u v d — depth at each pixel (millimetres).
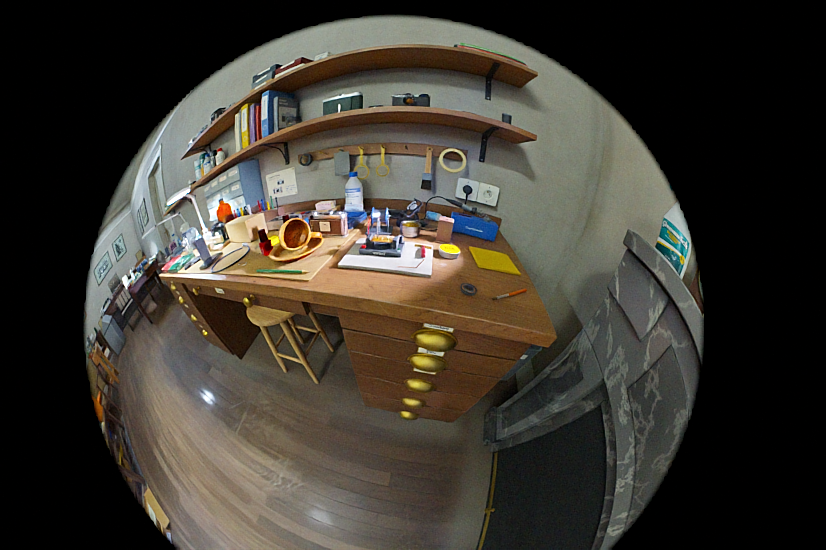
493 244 539
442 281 370
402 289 347
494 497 561
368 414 921
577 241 563
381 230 529
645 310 128
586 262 525
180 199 571
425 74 239
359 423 886
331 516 546
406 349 453
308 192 726
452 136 451
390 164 592
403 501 626
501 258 458
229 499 449
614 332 233
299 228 428
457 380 511
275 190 718
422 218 660
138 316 1298
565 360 411
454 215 526
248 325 1115
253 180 615
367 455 777
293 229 423
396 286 352
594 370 286
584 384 311
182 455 487
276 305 446
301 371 1064
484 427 853
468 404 625
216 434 693
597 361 282
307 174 654
